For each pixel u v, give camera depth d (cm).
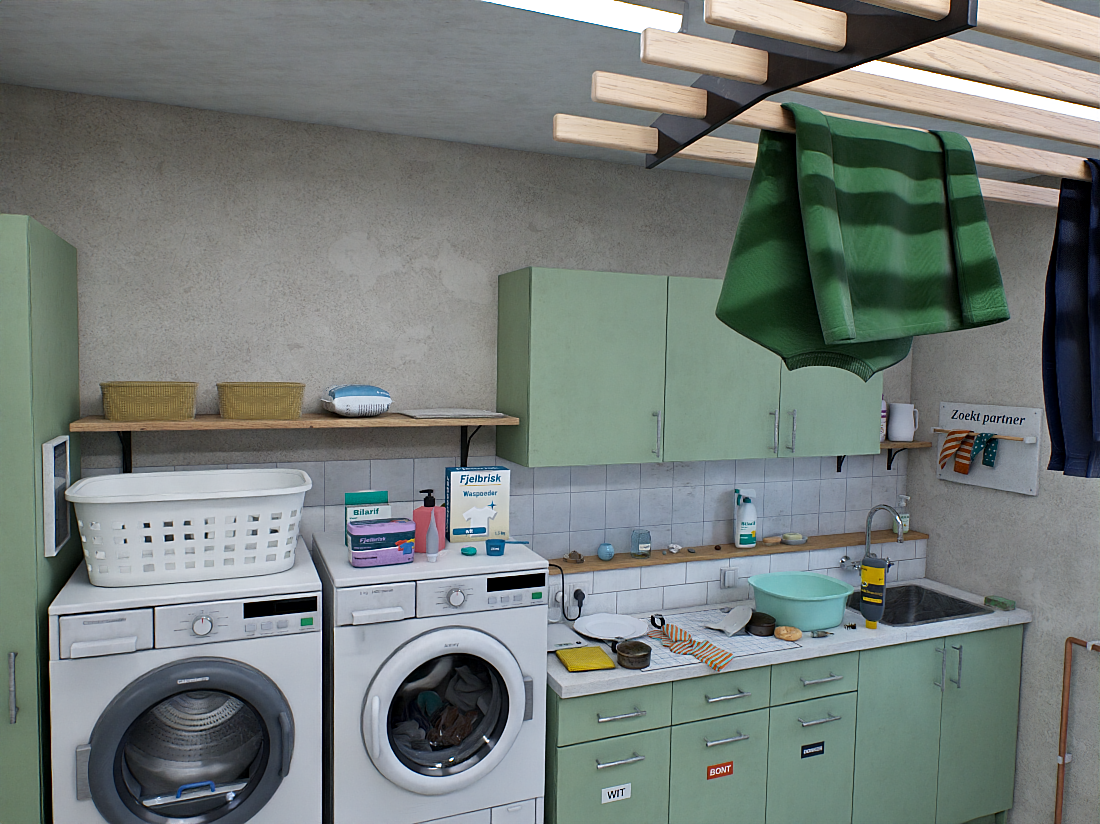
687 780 248.9
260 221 246.7
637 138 80.7
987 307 81.3
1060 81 65.7
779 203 78.3
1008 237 312.7
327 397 242.6
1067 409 98.0
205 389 243.7
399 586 206.6
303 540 243.9
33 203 223.1
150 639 184.3
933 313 82.4
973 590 328.5
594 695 233.8
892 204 79.9
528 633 222.4
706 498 318.3
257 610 193.0
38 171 223.0
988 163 88.3
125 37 185.2
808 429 294.6
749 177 312.5
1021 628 305.9
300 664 198.4
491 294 277.7
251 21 175.0
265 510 200.6
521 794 224.9
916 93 71.4
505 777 222.6
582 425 257.9
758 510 328.8
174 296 238.6
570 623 281.0
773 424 288.1
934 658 288.4
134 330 235.0
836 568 330.5
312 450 257.4
